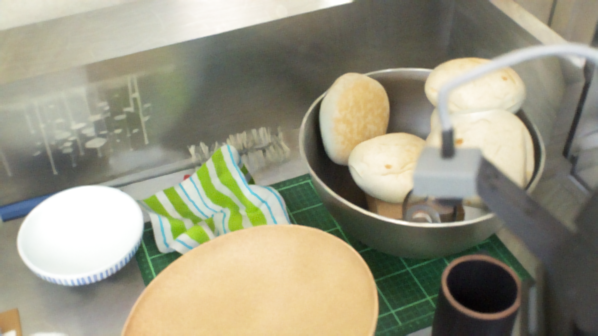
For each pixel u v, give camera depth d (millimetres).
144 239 958
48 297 893
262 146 1048
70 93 932
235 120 1069
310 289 821
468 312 722
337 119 928
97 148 1003
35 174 990
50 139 964
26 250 898
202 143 1072
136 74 953
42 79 904
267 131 1107
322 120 932
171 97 998
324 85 1094
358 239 882
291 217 981
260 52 1009
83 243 940
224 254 875
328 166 984
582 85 919
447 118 412
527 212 411
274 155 1080
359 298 774
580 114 976
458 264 773
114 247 932
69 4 930
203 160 1027
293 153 1082
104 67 928
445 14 1099
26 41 900
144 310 821
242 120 1074
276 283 844
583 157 1025
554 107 939
